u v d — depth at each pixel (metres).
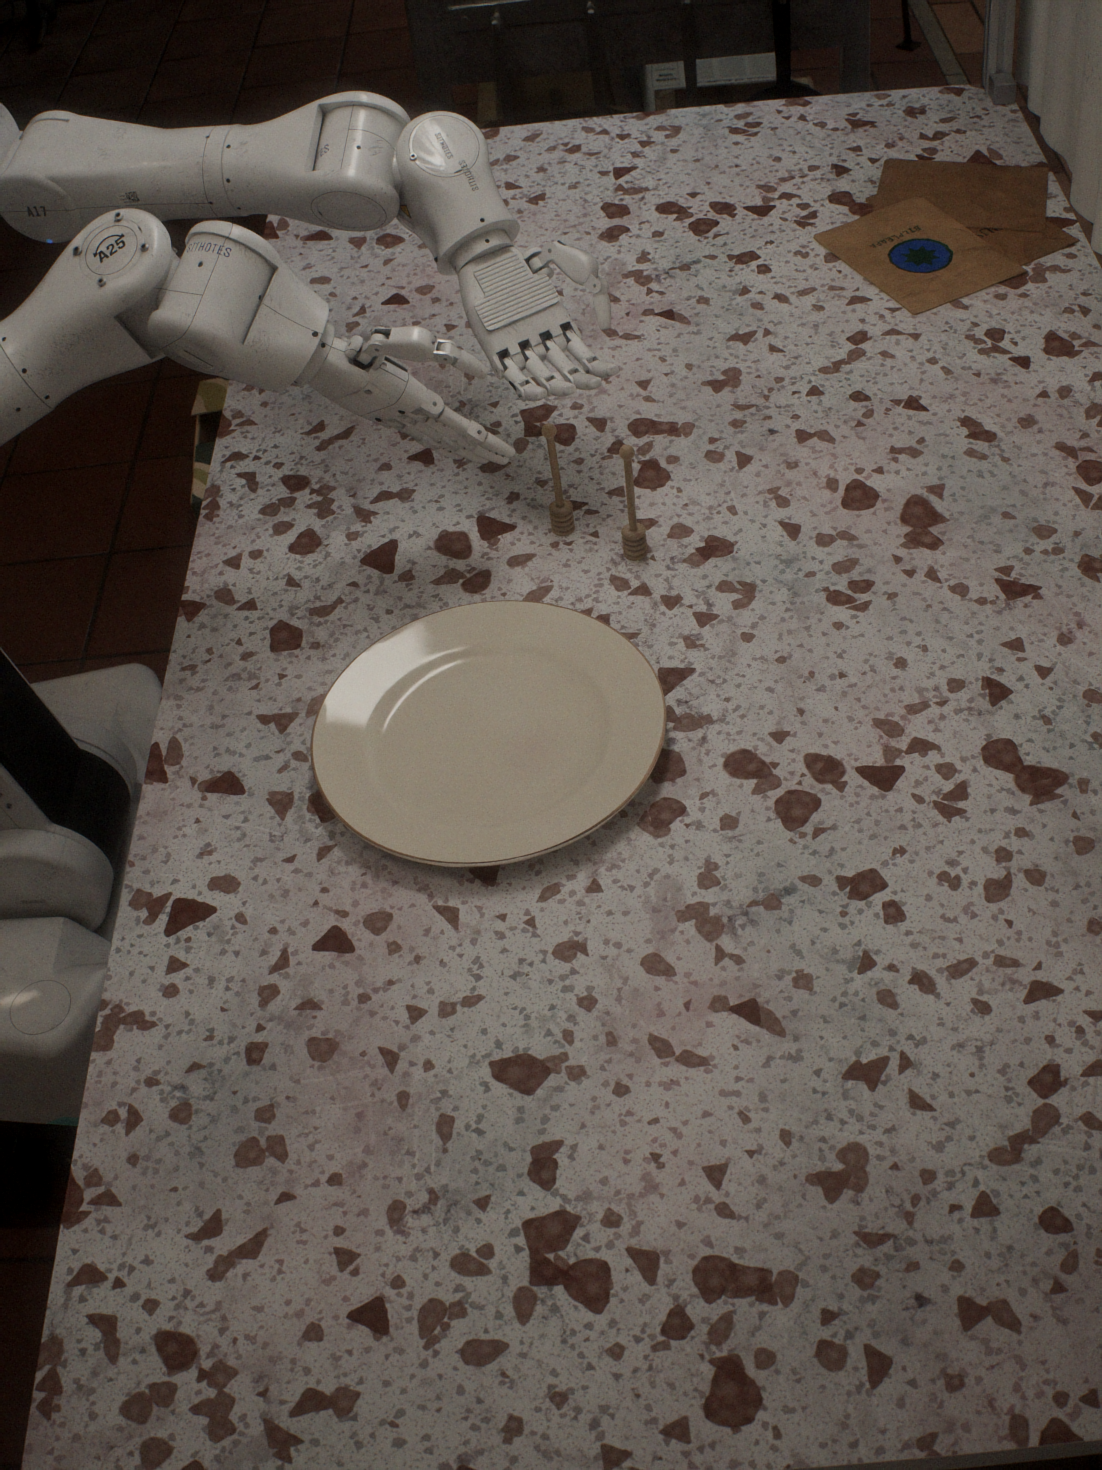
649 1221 0.949
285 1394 0.896
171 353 1.205
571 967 1.083
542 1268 0.936
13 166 1.396
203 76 4.007
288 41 4.094
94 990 1.608
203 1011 1.090
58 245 3.470
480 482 1.452
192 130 1.384
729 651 1.271
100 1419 0.894
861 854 1.120
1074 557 1.301
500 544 1.390
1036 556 1.307
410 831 1.159
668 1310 0.909
